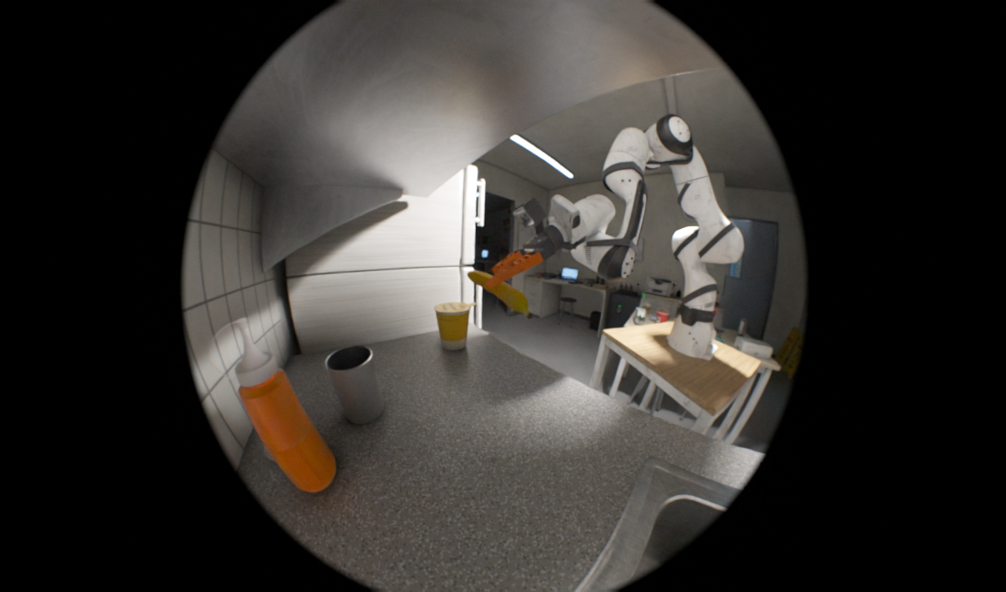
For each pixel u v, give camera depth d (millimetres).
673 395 268
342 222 306
